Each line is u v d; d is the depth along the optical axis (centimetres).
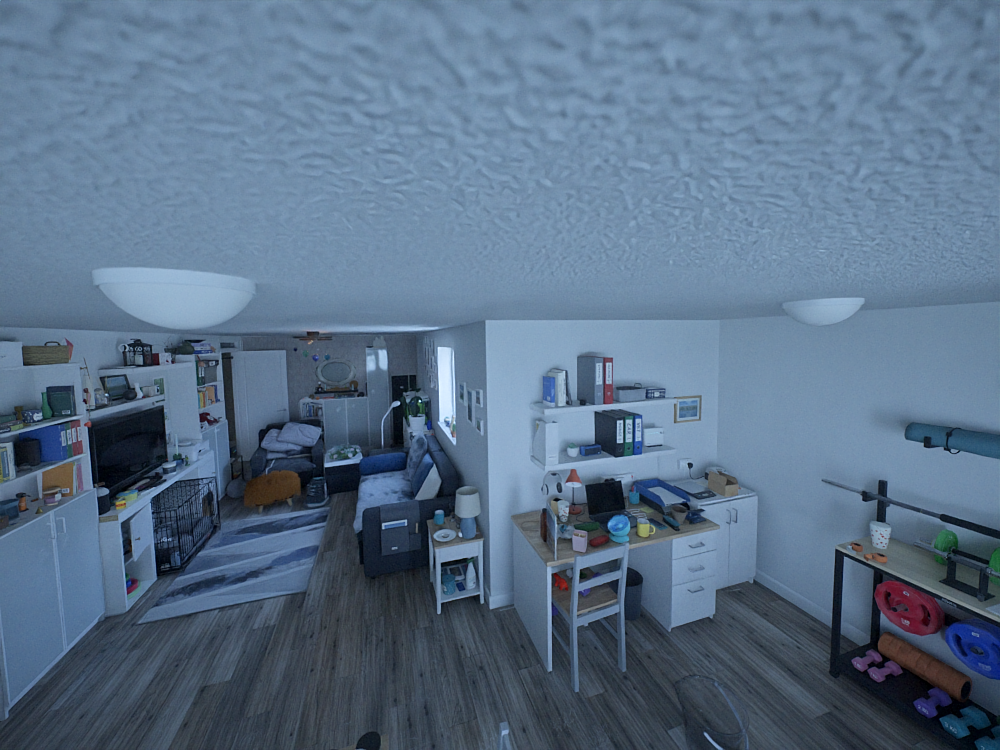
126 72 19.6
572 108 23.4
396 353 751.0
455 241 54.4
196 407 442.9
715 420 347.7
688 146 28.4
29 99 21.6
